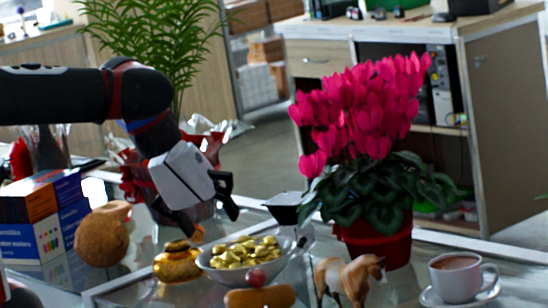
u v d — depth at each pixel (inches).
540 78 219.69
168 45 122.88
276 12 336.74
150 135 93.78
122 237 117.27
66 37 299.92
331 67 232.78
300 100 105.62
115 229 116.73
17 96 84.00
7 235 122.97
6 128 292.98
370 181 102.21
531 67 218.15
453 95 213.65
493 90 213.25
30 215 121.41
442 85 214.11
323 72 234.79
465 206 220.73
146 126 93.50
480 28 209.53
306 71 238.31
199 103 322.64
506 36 213.97
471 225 219.18
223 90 326.58
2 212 122.72
